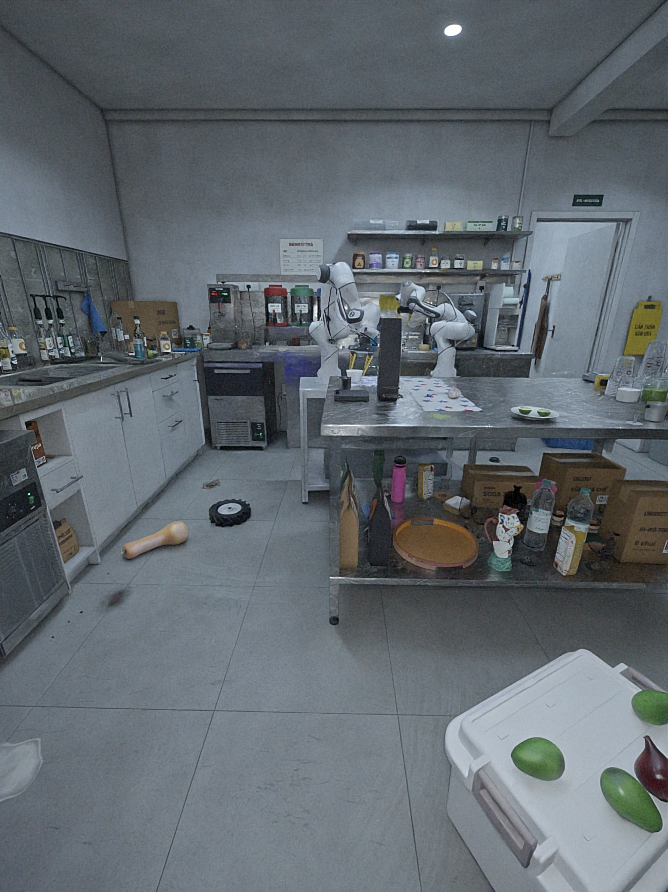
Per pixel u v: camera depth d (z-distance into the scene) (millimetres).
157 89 2897
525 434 1270
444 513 2001
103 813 997
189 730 1195
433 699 1295
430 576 1527
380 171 3345
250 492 2748
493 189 3375
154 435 2531
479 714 899
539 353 5219
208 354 3273
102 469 1983
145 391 2408
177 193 3429
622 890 633
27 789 1045
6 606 1383
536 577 1525
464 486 2215
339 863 910
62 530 1802
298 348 3379
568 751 832
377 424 1276
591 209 3413
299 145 3292
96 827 970
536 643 1516
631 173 3317
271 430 3746
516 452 3562
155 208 3472
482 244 3523
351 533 1509
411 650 1481
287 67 2623
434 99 3008
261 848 934
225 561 1995
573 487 1986
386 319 1487
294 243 3541
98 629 1567
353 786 1057
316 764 1108
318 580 1860
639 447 3557
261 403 3384
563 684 981
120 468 2145
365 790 1049
